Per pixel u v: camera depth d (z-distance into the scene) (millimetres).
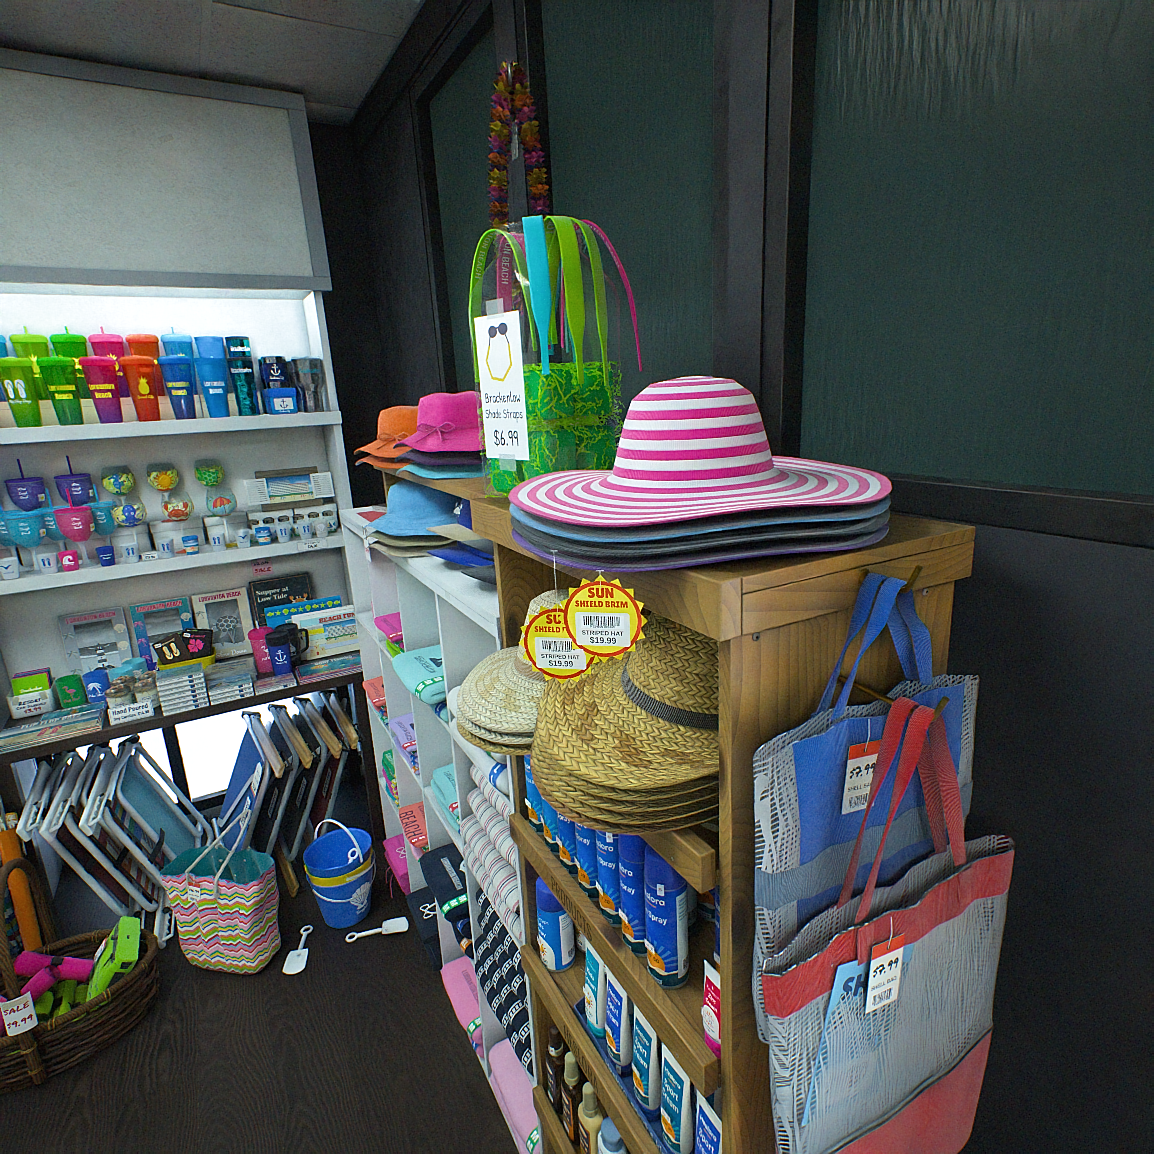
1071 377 784
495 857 1502
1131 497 730
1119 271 732
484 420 1070
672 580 676
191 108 2392
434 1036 2085
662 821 779
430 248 2368
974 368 874
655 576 702
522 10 1584
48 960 2155
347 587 3226
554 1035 1378
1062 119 755
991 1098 984
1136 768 750
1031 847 865
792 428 1121
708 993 828
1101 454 771
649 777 755
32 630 2733
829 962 661
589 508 735
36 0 1968
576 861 1089
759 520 670
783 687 705
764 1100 832
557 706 878
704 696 806
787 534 671
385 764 2571
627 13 1342
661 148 1319
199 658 2751
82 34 2144
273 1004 2229
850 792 690
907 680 756
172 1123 1896
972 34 818
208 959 2354
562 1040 1456
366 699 2833
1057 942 860
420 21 2061
